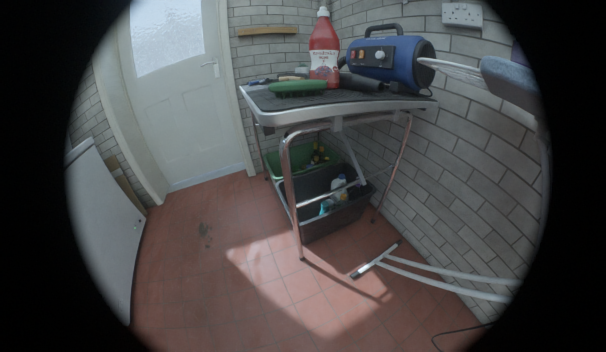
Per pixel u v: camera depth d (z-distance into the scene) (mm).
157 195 948
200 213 958
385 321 413
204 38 737
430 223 587
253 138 1158
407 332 338
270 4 634
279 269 678
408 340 303
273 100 257
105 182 437
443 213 512
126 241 490
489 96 236
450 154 443
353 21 599
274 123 204
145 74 632
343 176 894
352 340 367
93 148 346
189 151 1162
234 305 495
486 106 258
